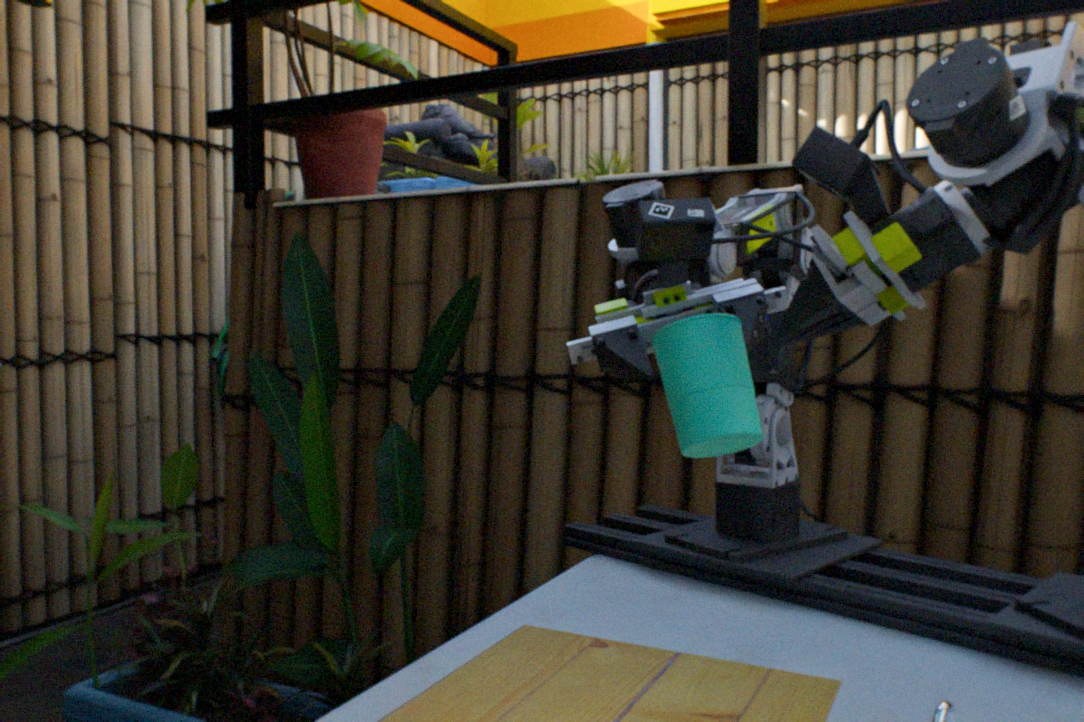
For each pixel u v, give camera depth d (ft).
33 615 9.657
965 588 3.101
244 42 7.375
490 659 2.697
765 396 3.547
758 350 3.625
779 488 3.538
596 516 6.125
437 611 6.733
